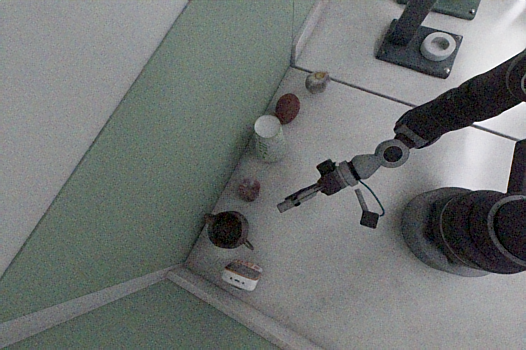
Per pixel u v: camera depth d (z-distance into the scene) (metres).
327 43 0.554
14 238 0.147
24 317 0.178
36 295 0.176
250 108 0.427
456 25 0.528
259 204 0.471
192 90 0.246
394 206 0.441
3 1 0.102
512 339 0.369
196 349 0.258
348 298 0.409
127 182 0.214
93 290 0.235
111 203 0.207
